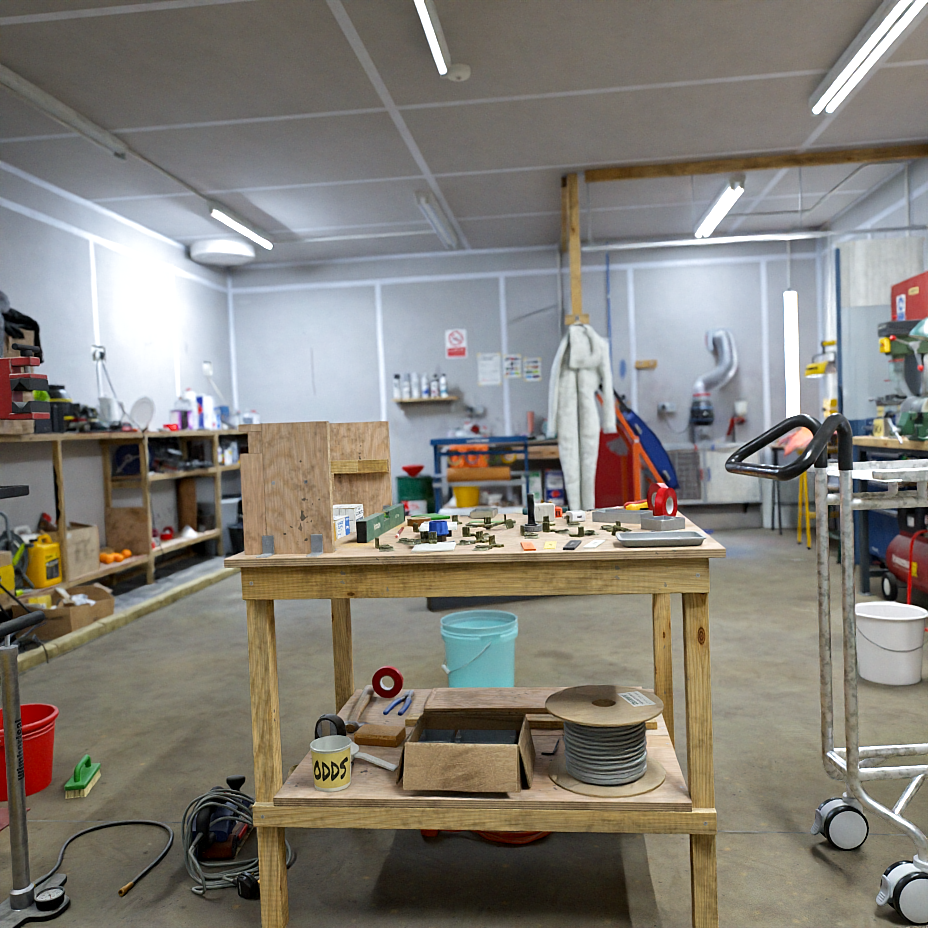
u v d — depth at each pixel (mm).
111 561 5454
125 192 5637
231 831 2092
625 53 3800
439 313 7970
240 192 5737
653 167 5483
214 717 3111
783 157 5388
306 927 1773
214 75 3861
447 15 3383
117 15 3285
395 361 8039
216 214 5969
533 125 4668
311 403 8153
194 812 1975
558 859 2006
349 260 8045
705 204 6565
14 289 4980
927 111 4713
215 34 3468
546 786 1723
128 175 5276
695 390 7560
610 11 3405
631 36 3634
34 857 2122
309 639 4217
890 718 2836
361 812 1703
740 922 1732
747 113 4621
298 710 3150
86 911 1870
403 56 3739
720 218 6962
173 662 3892
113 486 5877
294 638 4250
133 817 2320
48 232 5333
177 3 3209
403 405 8045
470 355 7954
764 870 1924
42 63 3677
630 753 1706
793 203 6650
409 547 1762
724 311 7669
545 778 1762
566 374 5538
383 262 8009
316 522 1726
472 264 7913
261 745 1741
